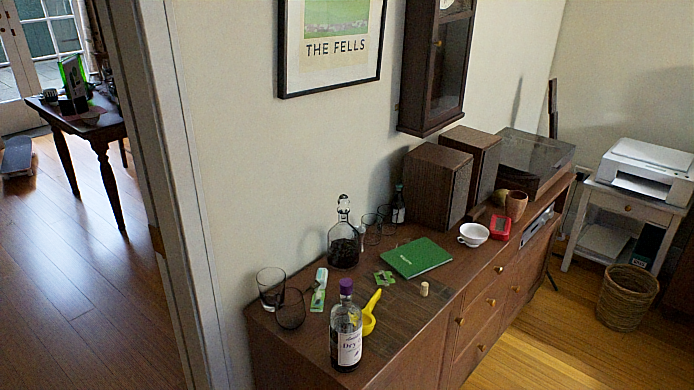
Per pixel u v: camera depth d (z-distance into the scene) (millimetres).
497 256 1683
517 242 1870
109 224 3211
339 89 1451
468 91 2122
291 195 1447
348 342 1165
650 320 2485
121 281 2706
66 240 3045
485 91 2258
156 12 933
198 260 1231
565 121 2912
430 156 1737
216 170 1197
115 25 1007
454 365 1779
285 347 1352
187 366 1573
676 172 2314
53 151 4209
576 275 2798
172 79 1007
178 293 1327
